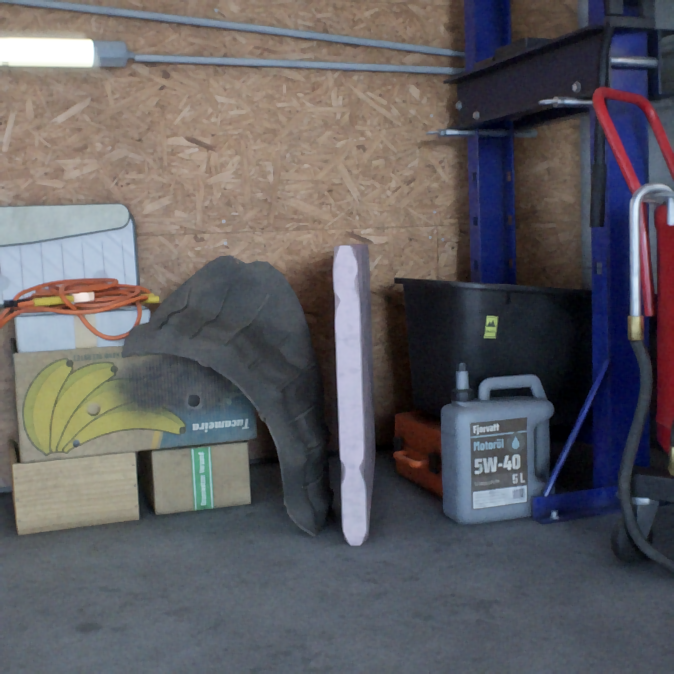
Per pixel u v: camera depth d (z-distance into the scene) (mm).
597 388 2069
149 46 2458
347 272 1871
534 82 2262
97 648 1470
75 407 2089
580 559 1792
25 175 2384
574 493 2079
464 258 2813
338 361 1890
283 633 1504
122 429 2128
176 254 2529
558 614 1537
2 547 1991
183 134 2507
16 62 2307
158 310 2202
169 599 1667
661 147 1967
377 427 2766
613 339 2087
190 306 2153
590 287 2913
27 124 2375
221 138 2542
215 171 2544
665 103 2107
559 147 2888
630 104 2051
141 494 2385
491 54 2620
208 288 2172
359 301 1878
